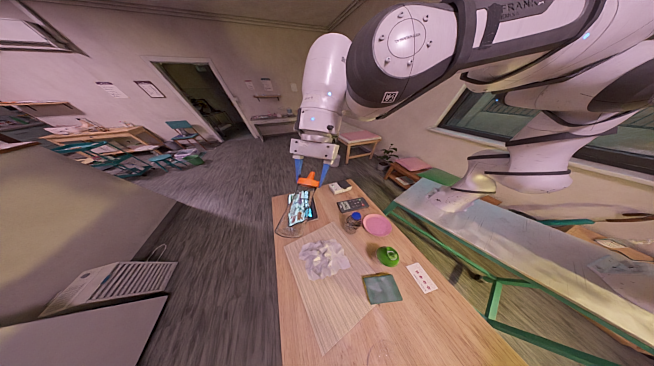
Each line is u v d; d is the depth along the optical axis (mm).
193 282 991
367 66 118
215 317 837
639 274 350
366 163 2497
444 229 545
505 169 381
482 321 331
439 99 1322
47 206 803
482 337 310
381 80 122
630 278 357
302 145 251
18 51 1762
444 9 102
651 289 332
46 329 503
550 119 275
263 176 2178
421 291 381
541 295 901
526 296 898
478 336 311
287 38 2484
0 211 677
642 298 338
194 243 1244
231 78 2664
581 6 111
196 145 3446
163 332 789
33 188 783
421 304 358
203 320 827
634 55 164
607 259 428
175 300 908
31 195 769
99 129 2363
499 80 171
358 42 117
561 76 198
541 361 687
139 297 881
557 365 677
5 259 649
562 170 313
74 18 1715
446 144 1409
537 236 504
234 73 2621
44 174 833
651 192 651
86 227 910
